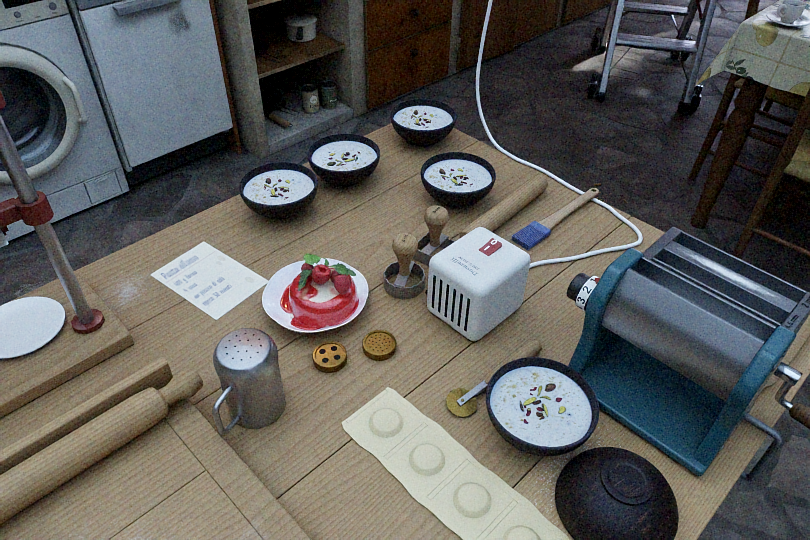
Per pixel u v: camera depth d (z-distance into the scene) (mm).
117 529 625
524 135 2833
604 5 4004
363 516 662
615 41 2926
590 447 728
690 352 659
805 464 1614
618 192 2510
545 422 702
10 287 2055
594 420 697
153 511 640
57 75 2006
